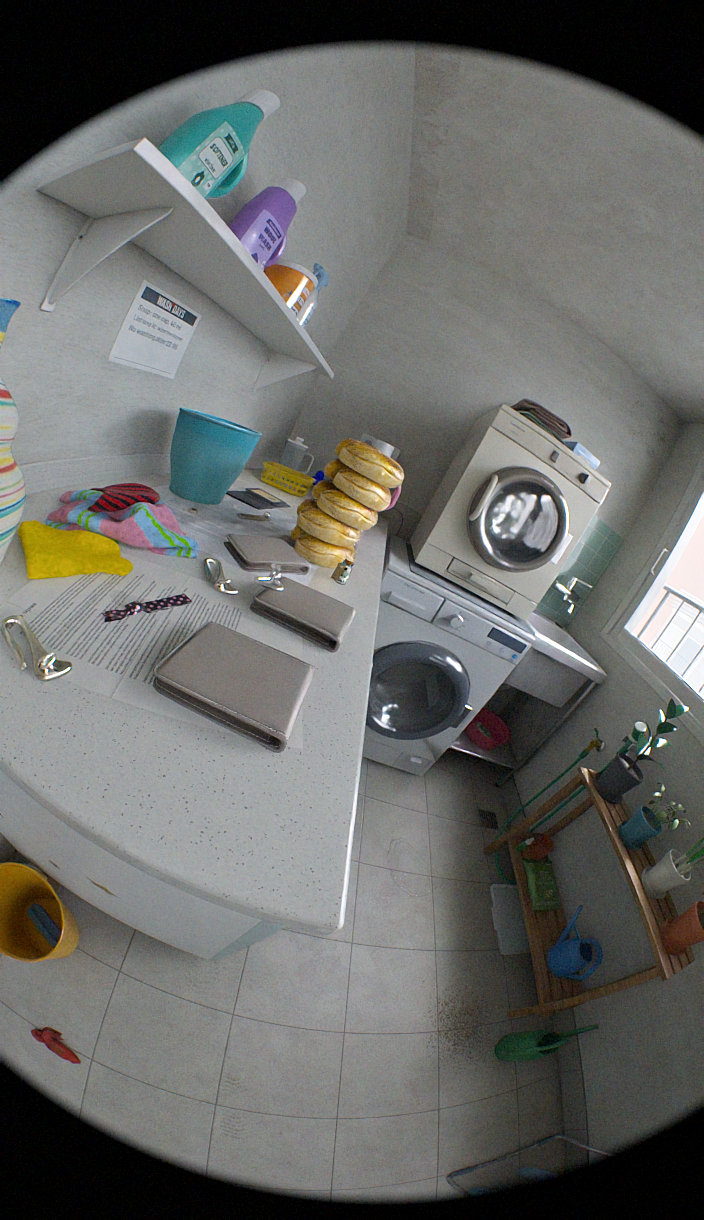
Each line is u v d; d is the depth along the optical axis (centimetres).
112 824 12.1
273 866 15.2
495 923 88.4
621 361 108.7
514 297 101.4
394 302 107.3
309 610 38.1
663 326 67.4
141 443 52.1
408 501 149.5
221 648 25.8
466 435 134.8
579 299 85.3
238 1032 34.2
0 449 12.7
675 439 122.2
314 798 20.6
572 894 88.9
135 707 18.9
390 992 58.5
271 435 117.1
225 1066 23.5
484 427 97.5
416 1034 46.5
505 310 105.4
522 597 115.5
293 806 19.4
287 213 27.3
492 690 123.1
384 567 109.9
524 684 136.2
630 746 97.2
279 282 43.6
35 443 26.9
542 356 114.3
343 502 52.3
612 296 71.1
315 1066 31.4
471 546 108.2
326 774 22.9
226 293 37.8
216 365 59.5
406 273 99.6
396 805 127.1
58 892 39.9
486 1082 30.0
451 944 78.7
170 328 38.5
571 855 101.2
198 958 48.4
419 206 65.5
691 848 58.9
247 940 20.8
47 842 17.4
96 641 20.9
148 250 20.4
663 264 39.1
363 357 120.4
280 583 38.6
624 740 102.3
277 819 18.0
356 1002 53.1
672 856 58.3
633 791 92.0
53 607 20.3
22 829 18.8
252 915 13.5
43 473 30.4
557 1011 46.8
